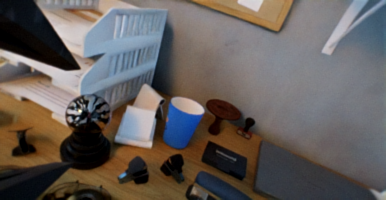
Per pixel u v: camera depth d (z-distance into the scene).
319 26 0.565
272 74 0.649
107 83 0.516
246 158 0.562
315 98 0.633
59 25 0.476
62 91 0.579
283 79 0.644
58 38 0.100
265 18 0.591
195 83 0.746
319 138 0.671
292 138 0.701
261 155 0.586
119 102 0.612
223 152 0.554
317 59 0.594
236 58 0.668
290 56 0.615
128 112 0.495
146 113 0.503
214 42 0.673
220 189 0.395
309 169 0.596
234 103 0.724
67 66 0.115
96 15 0.636
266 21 0.587
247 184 0.507
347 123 0.628
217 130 0.632
